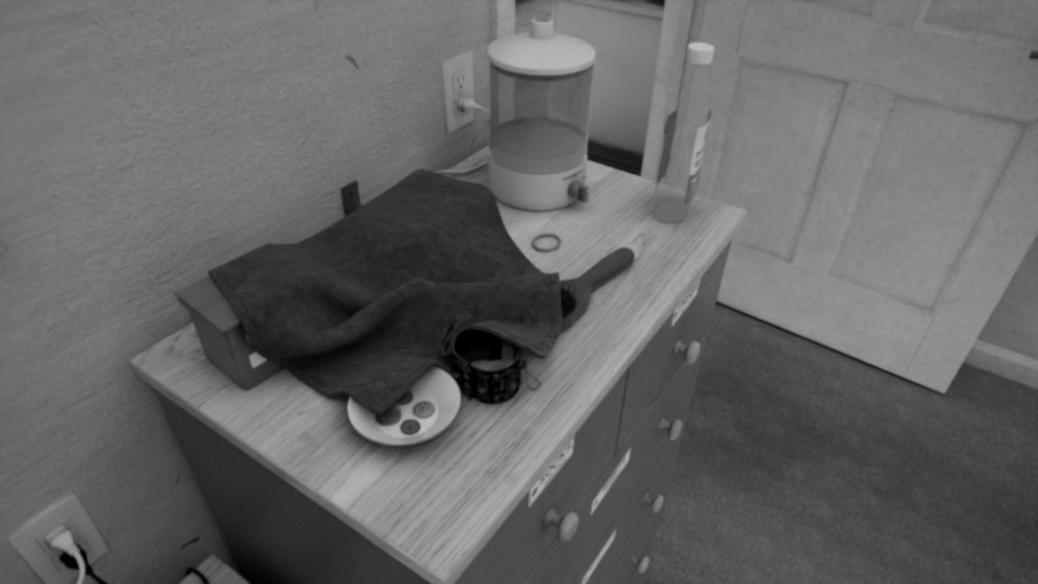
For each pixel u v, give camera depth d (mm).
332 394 671
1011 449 1781
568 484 763
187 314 786
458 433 650
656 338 855
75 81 598
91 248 664
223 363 688
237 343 651
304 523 695
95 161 637
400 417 652
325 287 695
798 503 1637
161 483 845
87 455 744
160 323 760
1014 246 1624
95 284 681
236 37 711
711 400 1898
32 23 556
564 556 869
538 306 738
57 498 733
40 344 657
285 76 779
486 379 657
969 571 1506
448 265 779
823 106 1728
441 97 1026
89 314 687
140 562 864
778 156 1863
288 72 780
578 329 773
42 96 581
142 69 642
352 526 589
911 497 1657
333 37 816
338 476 608
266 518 765
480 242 815
